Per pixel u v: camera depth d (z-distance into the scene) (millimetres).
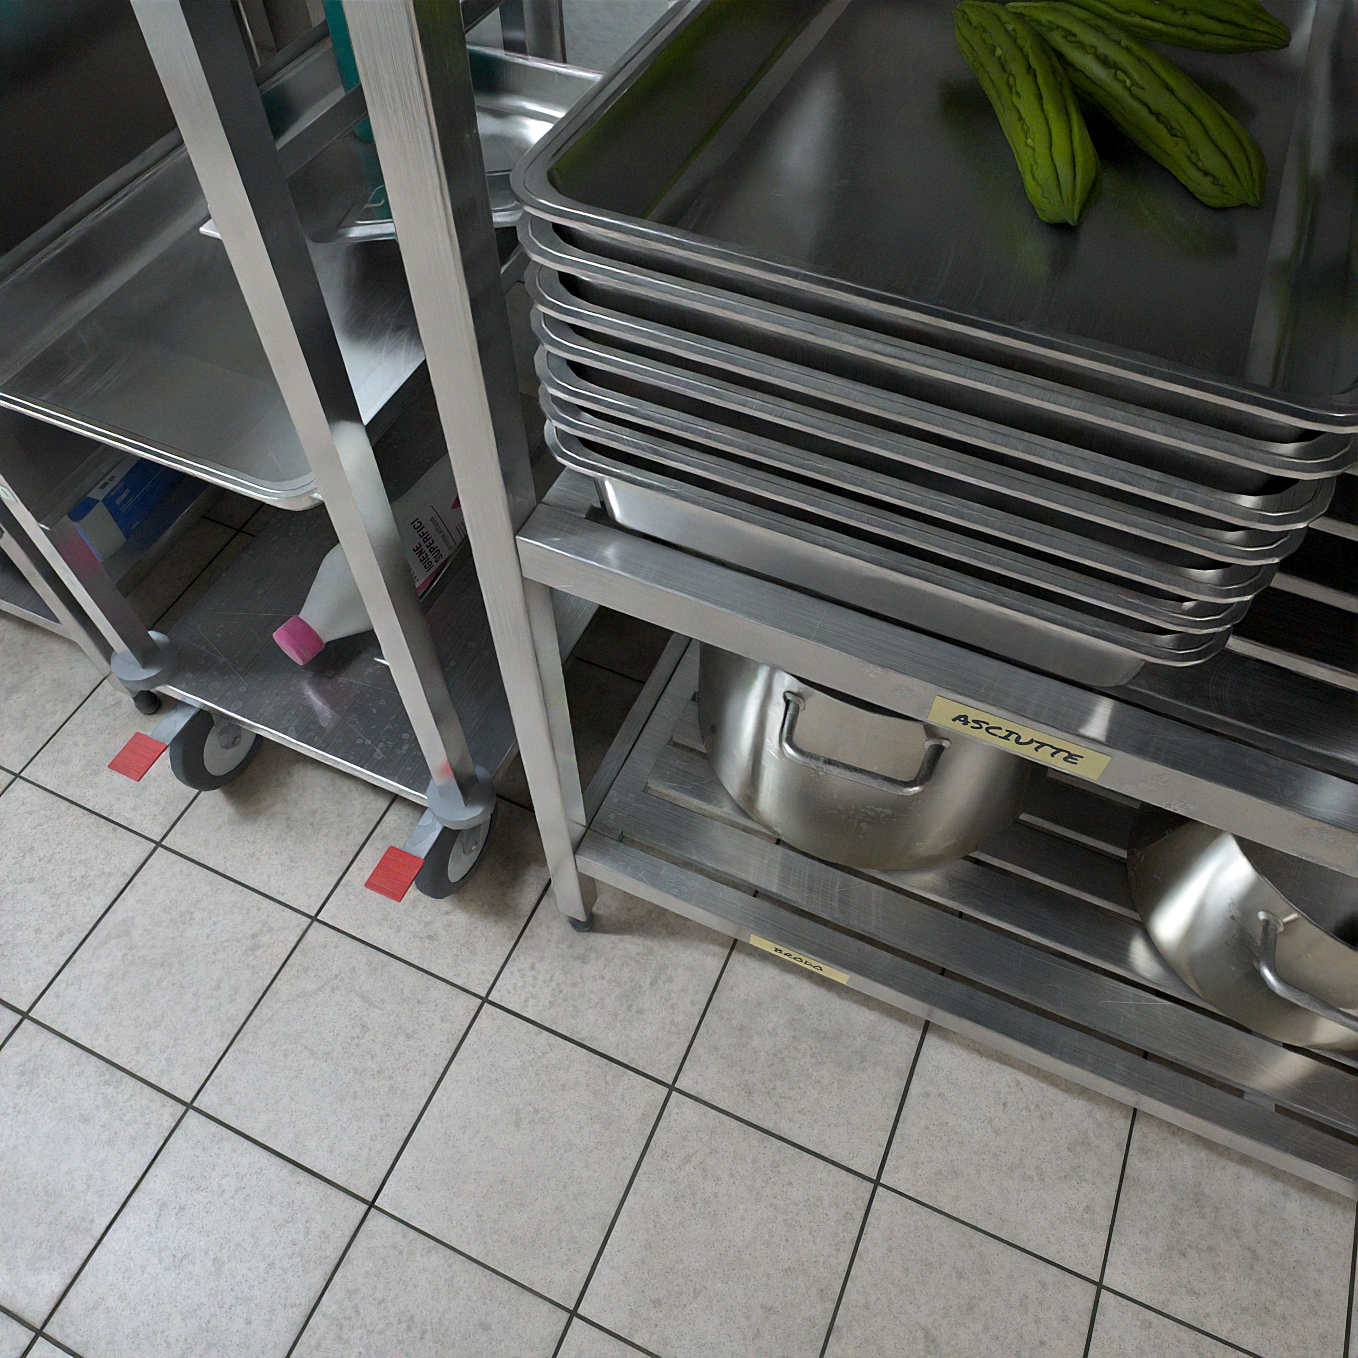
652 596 541
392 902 1069
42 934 1048
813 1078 973
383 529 635
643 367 431
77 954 1037
